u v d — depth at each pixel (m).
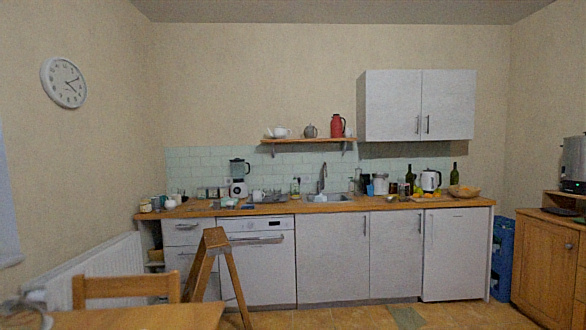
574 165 1.741
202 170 2.463
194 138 2.432
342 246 2.016
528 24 2.347
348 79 2.470
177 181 2.458
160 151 2.373
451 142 2.605
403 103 2.199
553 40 2.131
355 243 2.020
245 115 2.441
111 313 0.985
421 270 2.083
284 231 1.971
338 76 2.460
